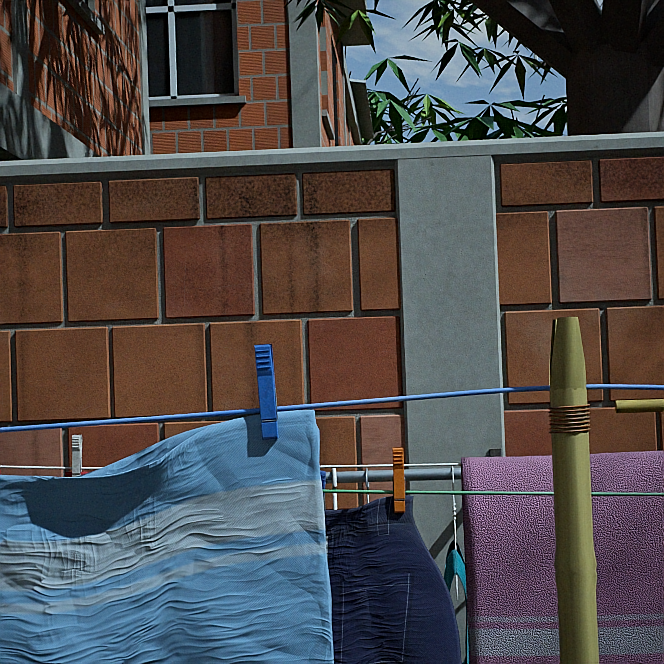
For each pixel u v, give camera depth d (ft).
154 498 3.715
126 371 9.590
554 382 3.653
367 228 9.530
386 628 5.418
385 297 9.506
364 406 9.498
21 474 9.609
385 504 5.454
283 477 3.714
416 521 9.426
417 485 9.434
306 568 3.692
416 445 9.444
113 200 9.629
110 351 9.621
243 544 3.713
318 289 9.542
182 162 9.601
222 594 3.704
